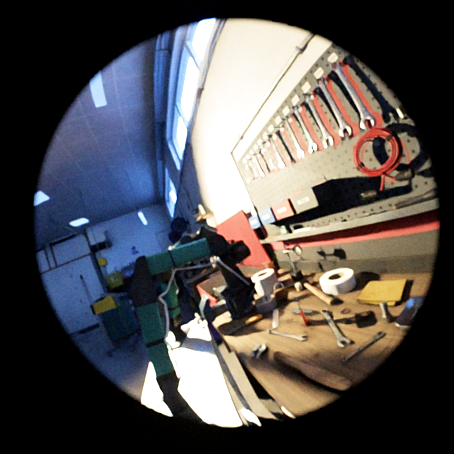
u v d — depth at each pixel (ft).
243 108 3.914
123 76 7.030
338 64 1.764
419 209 1.472
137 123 10.478
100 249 22.549
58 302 19.517
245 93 3.666
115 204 20.699
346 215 2.612
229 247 1.860
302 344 1.818
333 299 2.274
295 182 3.272
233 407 1.281
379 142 1.867
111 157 12.372
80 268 21.678
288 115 2.852
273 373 1.584
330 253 3.266
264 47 2.759
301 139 2.822
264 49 2.780
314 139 2.621
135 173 16.189
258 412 3.608
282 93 2.894
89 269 22.107
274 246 4.841
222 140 5.246
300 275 3.565
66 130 7.974
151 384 1.916
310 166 2.869
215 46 3.833
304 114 2.595
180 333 2.923
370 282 2.269
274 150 3.438
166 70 7.227
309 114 2.524
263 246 4.969
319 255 3.529
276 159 3.480
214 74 4.340
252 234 5.093
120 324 11.414
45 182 10.568
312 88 2.310
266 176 3.927
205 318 2.875
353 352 1.383
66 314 19.636
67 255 21.536
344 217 2.653
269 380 1.515
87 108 7.584
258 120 3.658
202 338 2.724
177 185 13.348
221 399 1.417
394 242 2.193
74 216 18.250
